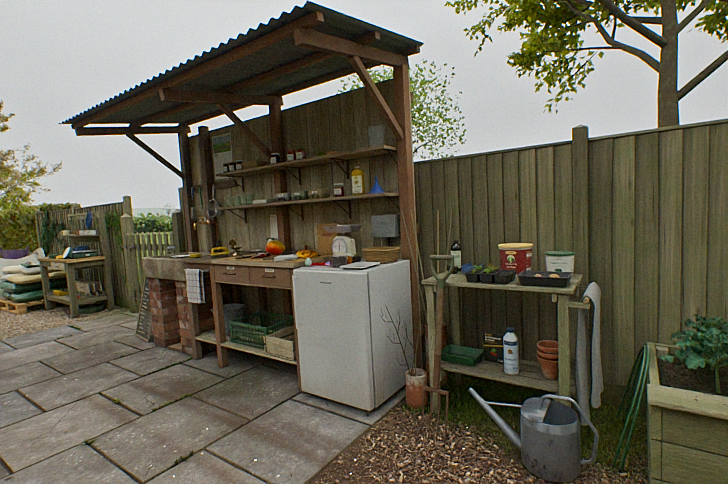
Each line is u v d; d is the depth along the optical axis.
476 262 2.528
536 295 2.328
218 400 2.545
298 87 3.088
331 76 2.890
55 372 3.198
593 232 2.132
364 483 1.698
